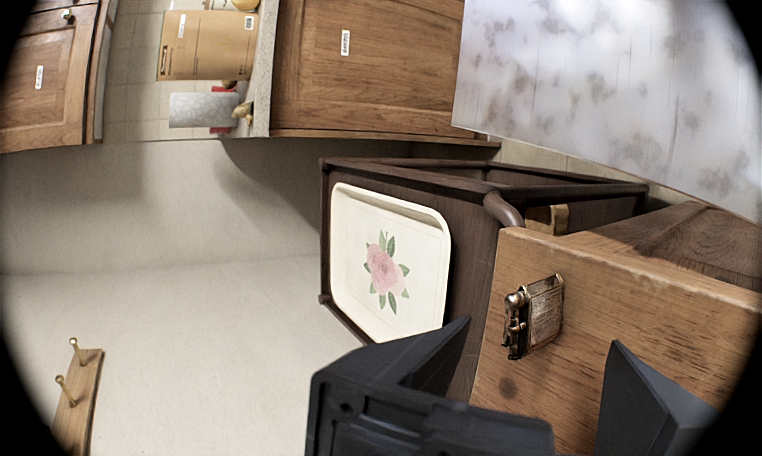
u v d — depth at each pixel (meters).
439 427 0.063
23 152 0.869
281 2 0.816
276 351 0.834
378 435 0.067
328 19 0.894
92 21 0.738
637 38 0.175
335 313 0.899
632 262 0.166
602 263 0.174
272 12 0.776
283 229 1.558
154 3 1.063
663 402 0.063
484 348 0.258
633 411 0.078
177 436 0.479
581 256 0.187
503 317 0.242
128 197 1.179
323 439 0.083
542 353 0.210
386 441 0.065
